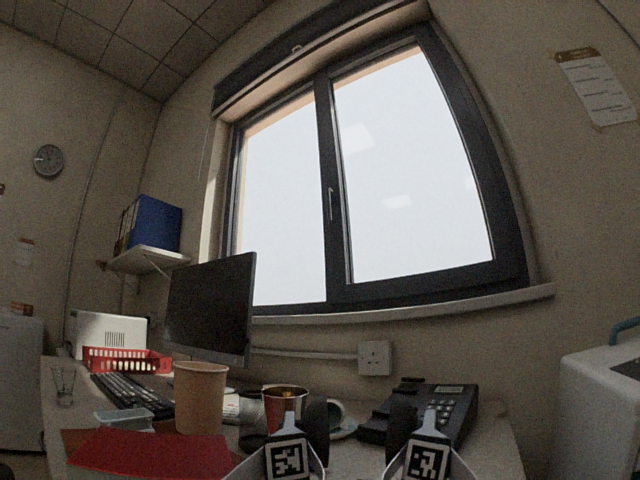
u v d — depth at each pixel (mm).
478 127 697
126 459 204
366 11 933
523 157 500
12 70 1237
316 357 750
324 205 1040
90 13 1425
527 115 498
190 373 419
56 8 1221
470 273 627
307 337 808
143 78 2308
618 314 260
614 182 306
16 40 1202
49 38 1469
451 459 65
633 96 230
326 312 921
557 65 422
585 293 339
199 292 845
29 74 1397
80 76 1866
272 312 1077
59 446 221
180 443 279
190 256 1375
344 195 1007
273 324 881
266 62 1328
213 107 1604
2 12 916
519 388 396
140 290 1770
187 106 2083
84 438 271
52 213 1628
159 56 2086
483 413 377
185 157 1763
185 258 1331
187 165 1699
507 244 571
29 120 1451
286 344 852
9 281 1243
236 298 718
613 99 289
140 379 752
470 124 699
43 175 1567
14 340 882
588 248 351
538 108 474
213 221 1435
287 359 834
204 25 1845
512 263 551
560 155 426
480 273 608
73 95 1815
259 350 893
